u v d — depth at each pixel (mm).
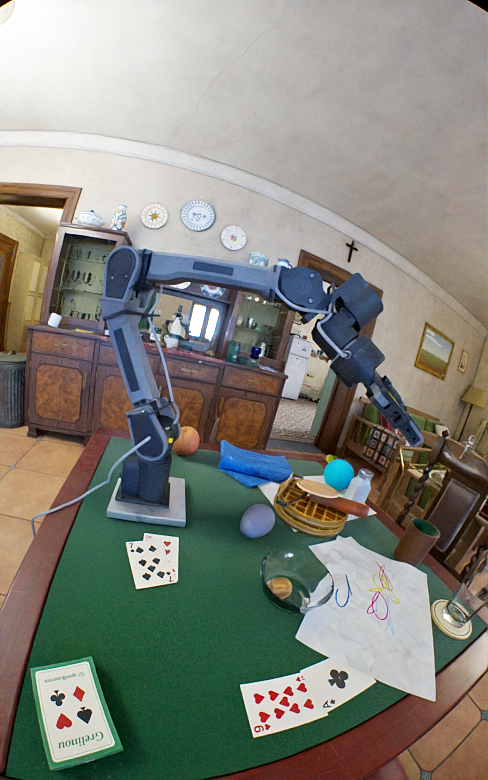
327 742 133
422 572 401
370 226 2182
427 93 594
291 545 444
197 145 1555
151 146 1577
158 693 165
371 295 326
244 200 2027
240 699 176
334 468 680
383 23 331
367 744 126
